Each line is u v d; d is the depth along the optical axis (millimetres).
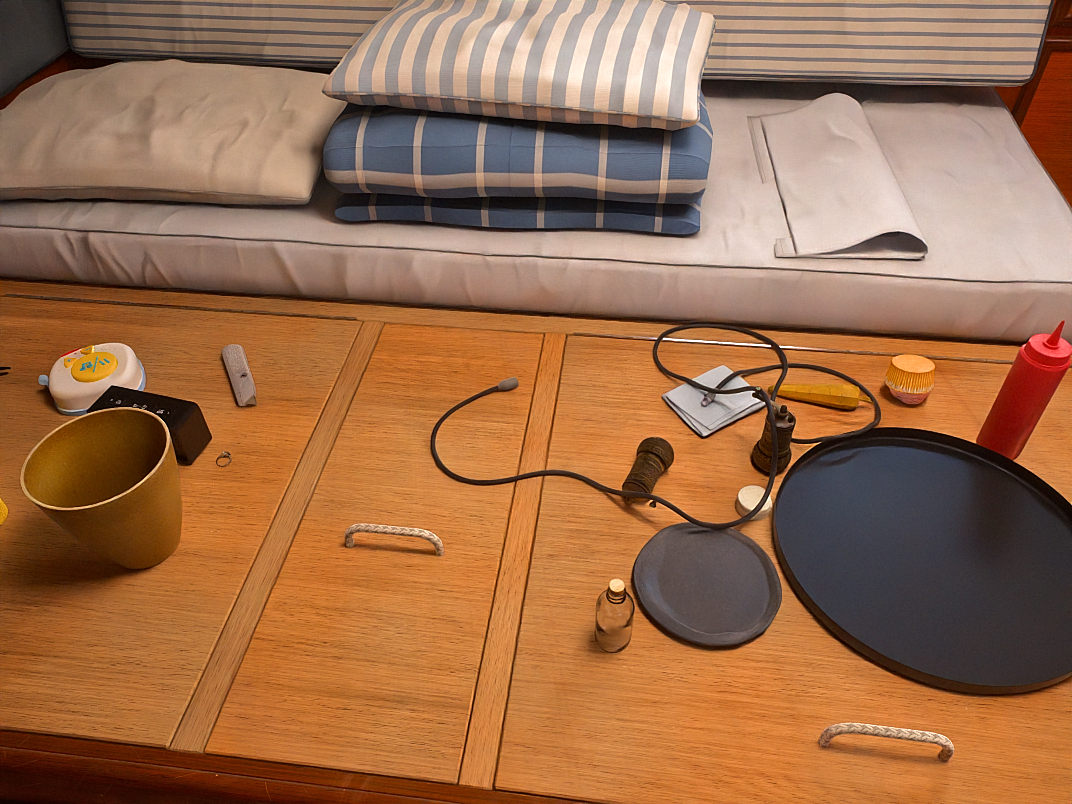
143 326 1306
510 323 1292
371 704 844
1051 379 965
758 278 1199
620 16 1228
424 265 1260
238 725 831
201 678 870
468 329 1285
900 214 1192
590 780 784
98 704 851
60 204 1349
